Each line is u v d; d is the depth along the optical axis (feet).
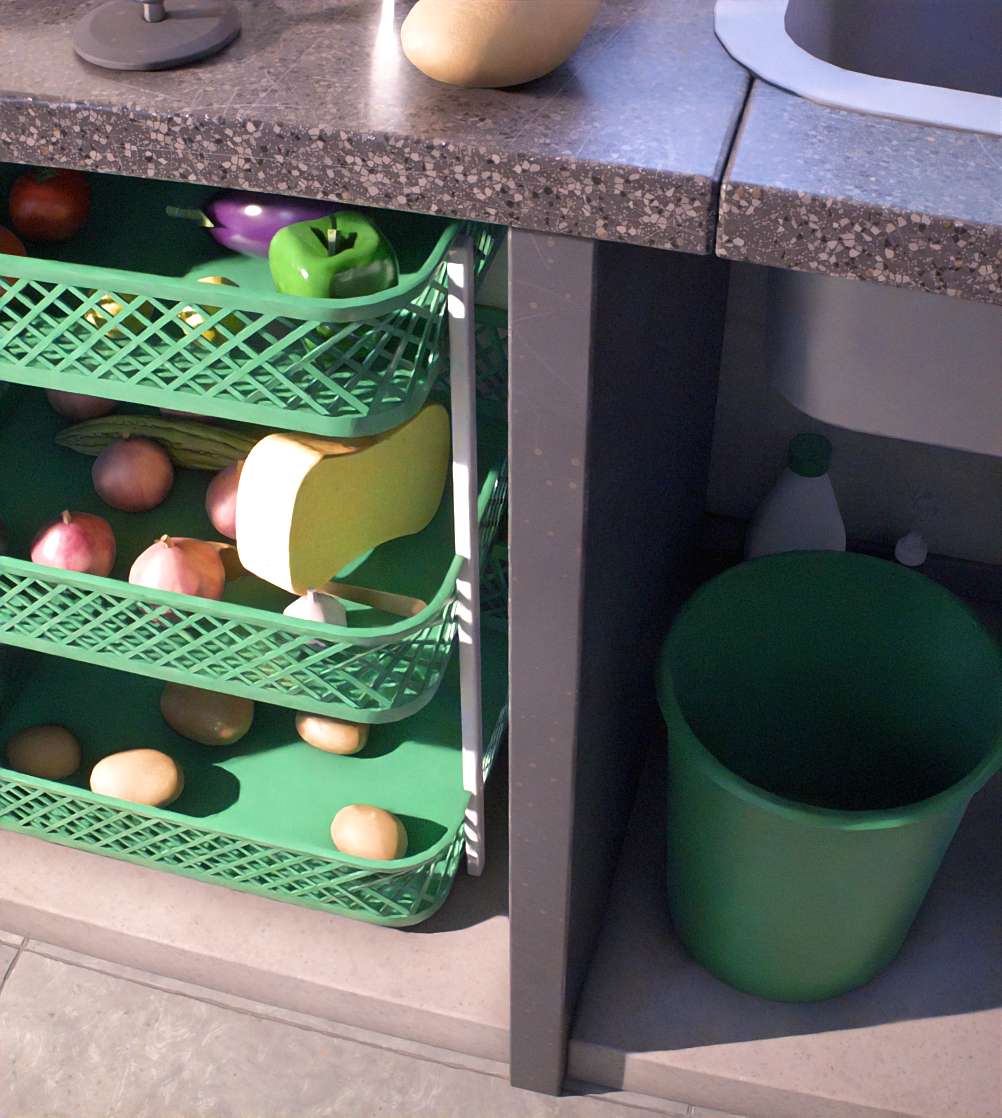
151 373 2.961
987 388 2.539
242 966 4.067
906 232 1.988
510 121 2.117
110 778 4.232
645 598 3.734
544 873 3.319
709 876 3.721
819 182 2.016
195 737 4.429
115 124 2.183
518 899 3.410
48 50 2.288
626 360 2.728
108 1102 3.968
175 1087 4.005
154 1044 4.093
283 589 3.802
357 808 4.221
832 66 2.227
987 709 3.647
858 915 3.640
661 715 4.640
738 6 2.359
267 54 2.261
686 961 4.062
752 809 3.404
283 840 3.881
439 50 2.080
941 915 4.149
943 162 2.058
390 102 2.155
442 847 3.874
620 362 2.663
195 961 4.118
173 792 4.237
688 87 2.188
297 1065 4.059
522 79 2.143
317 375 2.871
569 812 3.155
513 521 2.658
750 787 3.351
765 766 4.307
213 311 3.055
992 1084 3.793
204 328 2.835
